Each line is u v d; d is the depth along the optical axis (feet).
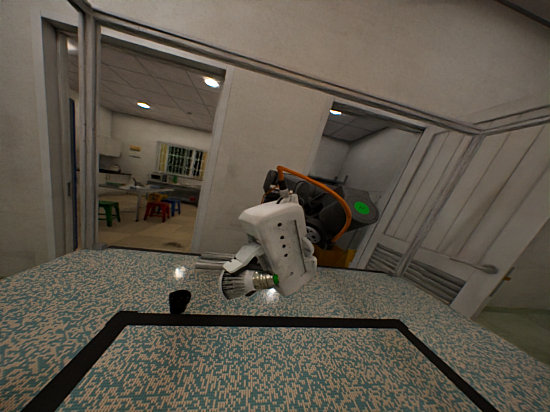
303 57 3.340
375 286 2.318
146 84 9.538
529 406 1.070
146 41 2.968
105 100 13.294
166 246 7.474
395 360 1.231
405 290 2.355
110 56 7.547
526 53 3.853
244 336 1.212
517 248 2.372
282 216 0.629
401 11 3.311
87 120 1.608
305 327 1.390
